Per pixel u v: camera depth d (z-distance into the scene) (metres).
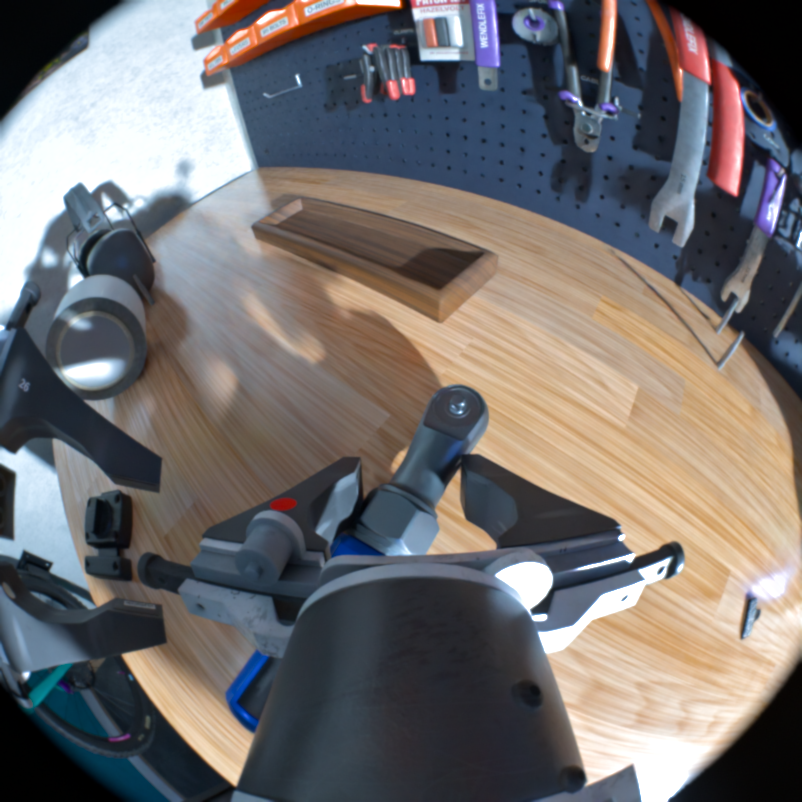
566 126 0.218
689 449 0.165
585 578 0.071
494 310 0.248
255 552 0.068
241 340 0.261
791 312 0.113
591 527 0.084
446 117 0.300
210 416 0.222
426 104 0.294
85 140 0.258
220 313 0.287
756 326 0.185
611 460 0.173
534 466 0.179
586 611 0.060
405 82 0.250
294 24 0.171
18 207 0.198
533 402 0.201
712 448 0.160
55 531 0.577
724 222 0.156
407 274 0.269
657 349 0.213
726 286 0.180
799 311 0.112
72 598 0.568
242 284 0.308
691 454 0.163
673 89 0.090
